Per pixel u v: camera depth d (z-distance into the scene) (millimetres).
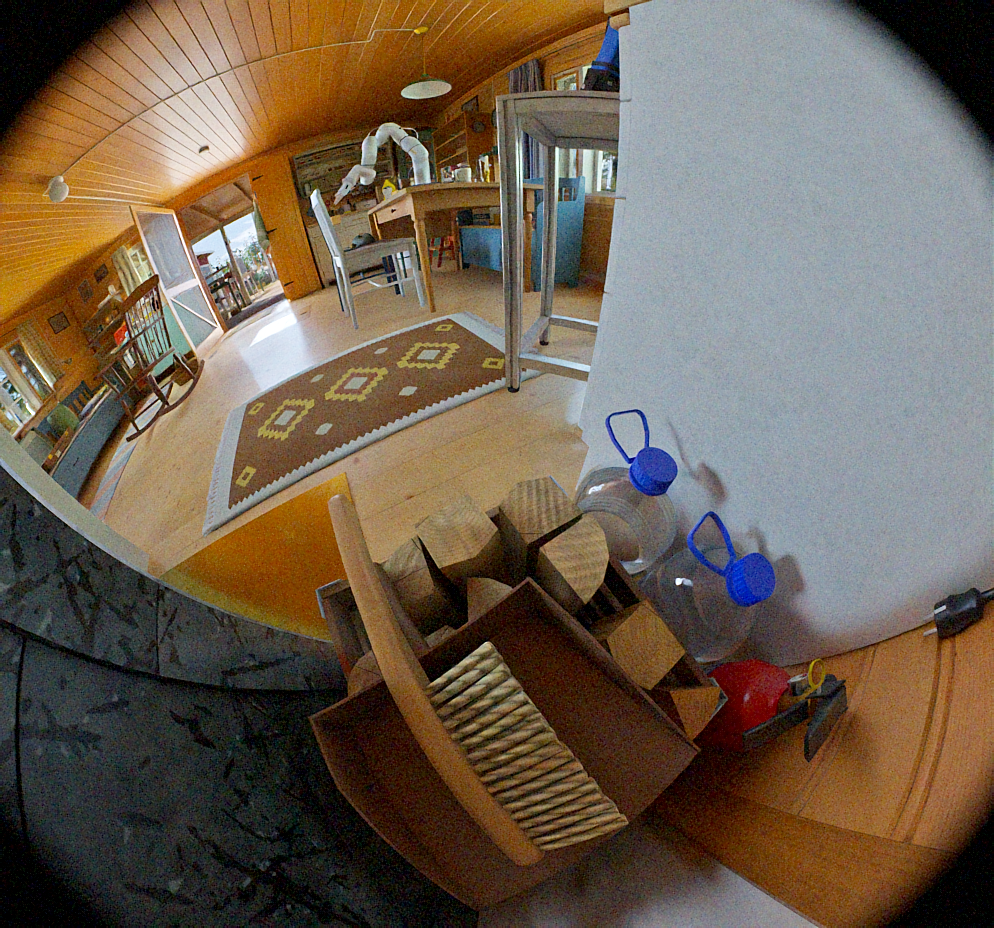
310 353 1262
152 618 76
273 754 105
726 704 166
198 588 478
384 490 671
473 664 137
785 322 140
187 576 495
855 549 124
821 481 159
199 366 1429
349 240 2308
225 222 2122
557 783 91
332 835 74
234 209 2057
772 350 166
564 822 72
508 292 622
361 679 189
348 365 1091
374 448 763
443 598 249
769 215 91
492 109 1077
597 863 96
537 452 725
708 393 260
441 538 244
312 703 199
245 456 783
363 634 296
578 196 1148
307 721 172
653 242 214
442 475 692
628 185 183
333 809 102
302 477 705
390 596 208
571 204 1185
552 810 80
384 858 81
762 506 239
